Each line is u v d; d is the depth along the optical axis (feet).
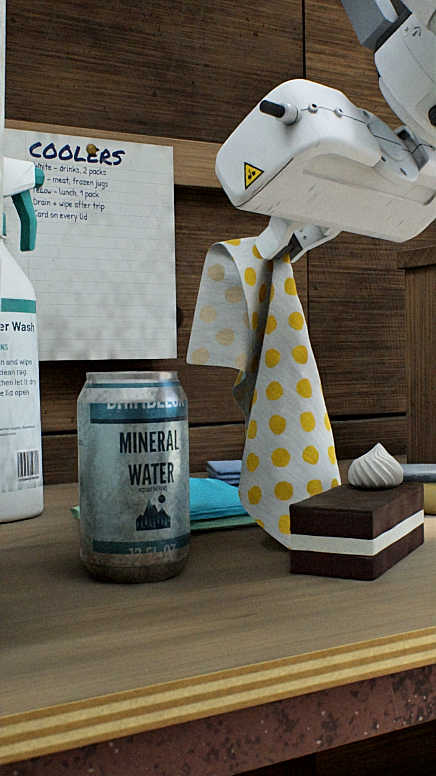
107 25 3.307
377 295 3.930
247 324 2.125
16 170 2.521
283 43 3.682
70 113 3.245
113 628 1.468
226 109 3.558
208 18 3.511
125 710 1.197
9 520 2.437
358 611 1.542
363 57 3.870
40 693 1.186
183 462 1.793
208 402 3.535
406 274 3.264
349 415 3.874
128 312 3.246
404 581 1.742
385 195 2.041
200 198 3.501
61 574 1.846
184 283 3.474
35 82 3.180
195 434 3.514
